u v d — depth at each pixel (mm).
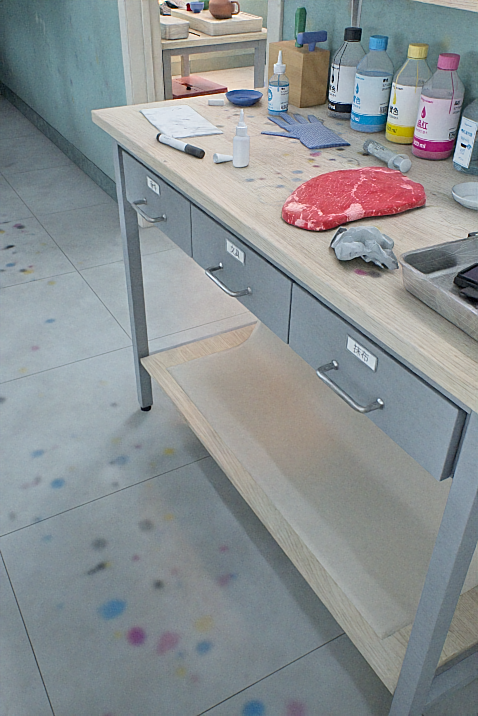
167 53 2725
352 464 1505
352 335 890
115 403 1990
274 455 1527
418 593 1236
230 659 1339
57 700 1273
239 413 1648
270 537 1587
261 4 5407
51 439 1859
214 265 1213
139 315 1766
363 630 1174
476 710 1266
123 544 1567
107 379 2086
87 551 1550
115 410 1963
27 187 3382
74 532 1595
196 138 1339
